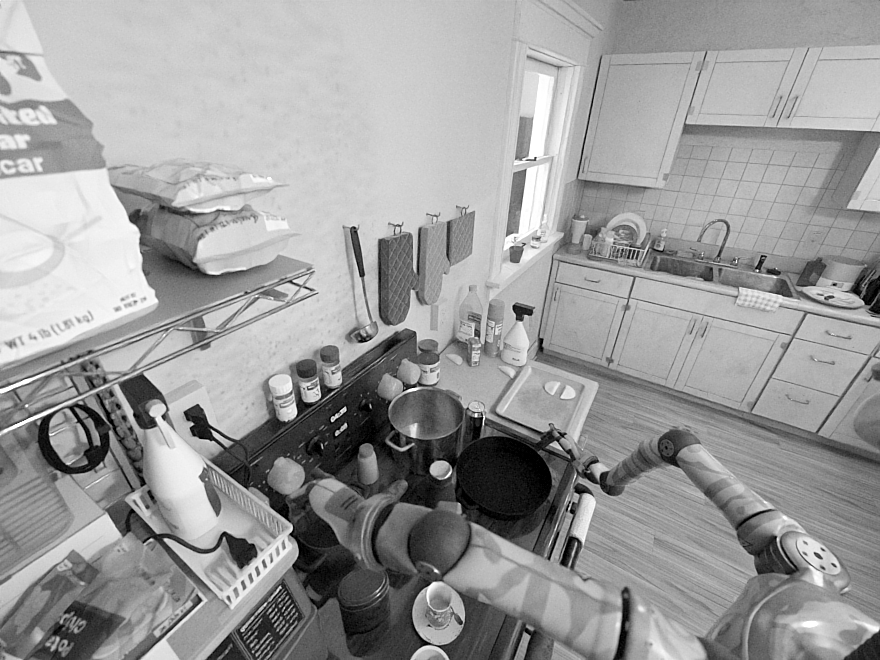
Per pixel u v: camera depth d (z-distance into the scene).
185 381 0.725
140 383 0.477
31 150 0.270
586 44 2.079
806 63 1.988
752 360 2.429
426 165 1.184
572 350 3.073
